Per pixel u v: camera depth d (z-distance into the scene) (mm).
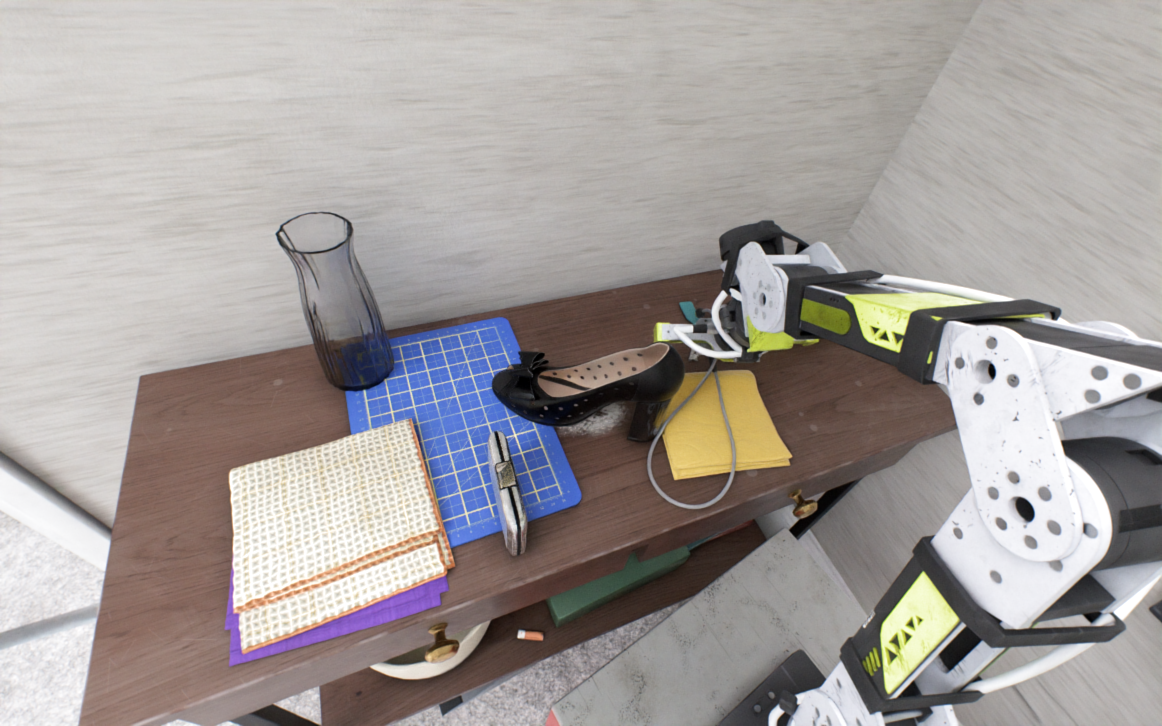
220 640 447
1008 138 707
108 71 420
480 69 525
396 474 547
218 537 502
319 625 459
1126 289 626
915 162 833
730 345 533
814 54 662
